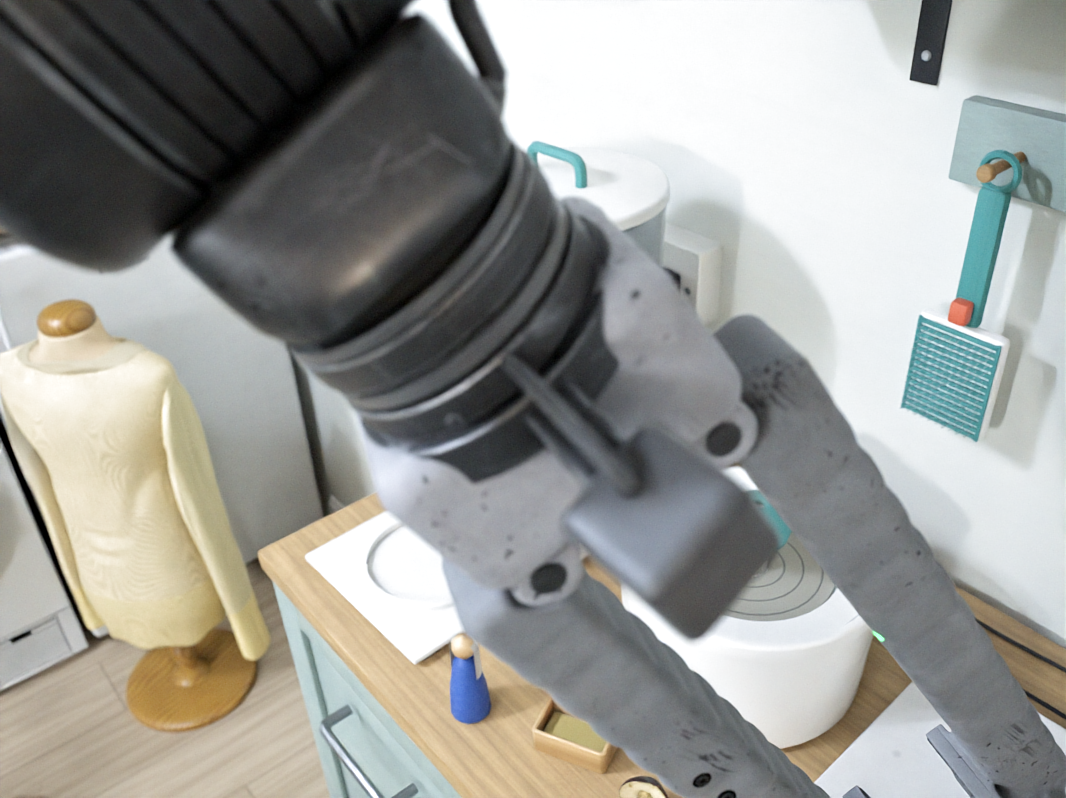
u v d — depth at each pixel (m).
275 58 0.145
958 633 0.295
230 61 0.139
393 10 0.160
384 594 0.833
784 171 0.832
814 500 0.248
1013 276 0.704
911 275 0.772
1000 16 0.640
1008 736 0.337
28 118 0.127
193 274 0.167
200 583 1.607
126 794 1.624
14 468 1.850
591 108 0.993
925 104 0.707
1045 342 0.704
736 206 0.890
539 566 0.224
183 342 1.733
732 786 0.301
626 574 0.144
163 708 1.752
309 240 0.161
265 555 0.906
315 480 2.067
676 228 0.958
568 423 0.153
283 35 0.142
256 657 1.703
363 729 0.905
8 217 0.134
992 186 0.644
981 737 0.331
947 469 0.817
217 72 0.139
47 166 0.132
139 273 1.628
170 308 1.691
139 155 0.140
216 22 0.134
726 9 0.813
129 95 0.133
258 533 2.022
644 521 0.147
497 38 1.069
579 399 0.180
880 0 0.703
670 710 0.272
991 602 0.833
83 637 1.867
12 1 0.120
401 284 0.172
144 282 1.640
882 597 0.275
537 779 0.693
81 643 1.869
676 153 0.924
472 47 0.188
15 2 0.120
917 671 0.302
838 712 0.706
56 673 1.856
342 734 0.980
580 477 0.170
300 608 0.865
